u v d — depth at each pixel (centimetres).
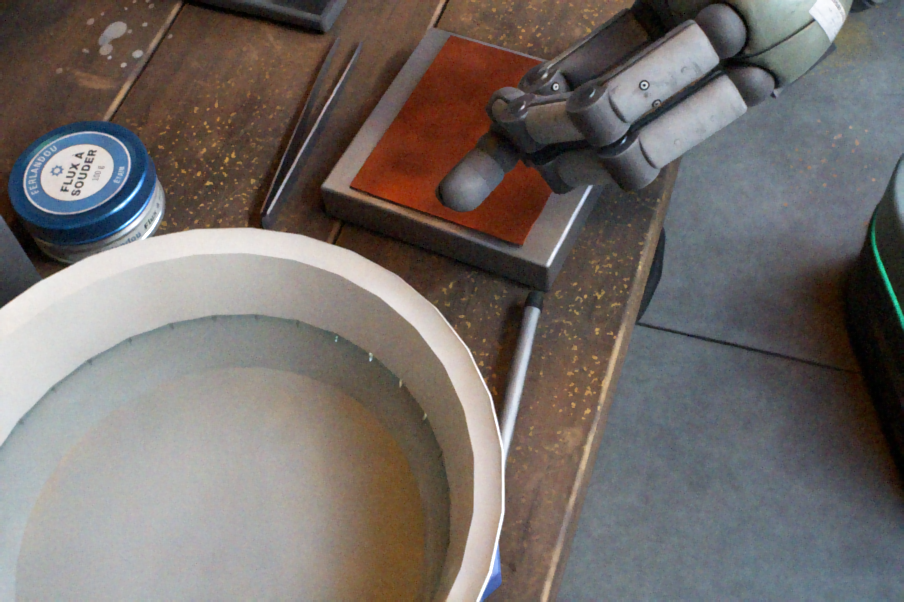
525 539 46.9
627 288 53.3
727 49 39.6
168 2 66.6
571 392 50.5
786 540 135.0
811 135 168.6
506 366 51.5
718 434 143.2
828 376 146.5
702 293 154.8
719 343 151.3
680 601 132.0
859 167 164.7
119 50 64.7
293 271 47.2
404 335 45.3
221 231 47.5
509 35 63.0
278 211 57.0
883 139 167.2
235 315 49.1
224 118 61.2
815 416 143.6
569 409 50.1
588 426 49.5
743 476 139.9
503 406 49.0
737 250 158.3
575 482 48.2
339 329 48.0
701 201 163.4
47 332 46.8
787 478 139.3
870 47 177.4
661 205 56.4
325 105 60.0
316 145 59.7
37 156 56.2
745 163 166.6
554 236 52.5
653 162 41.7
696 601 131.8
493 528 39.5
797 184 163.8
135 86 63.1
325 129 60.3
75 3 67.1
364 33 64.0
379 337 46.6
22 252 49.6
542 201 53.4
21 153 56.4
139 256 47.3
